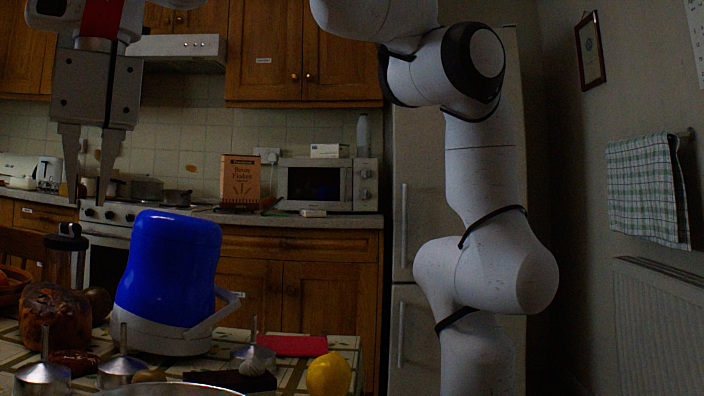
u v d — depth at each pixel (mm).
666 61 1315
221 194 2337
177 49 2510
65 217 2168
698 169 1118
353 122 2668
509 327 1660
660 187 1164
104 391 441
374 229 1930
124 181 2529
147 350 694
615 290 1346
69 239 934
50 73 2739
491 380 565
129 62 535
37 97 2729
